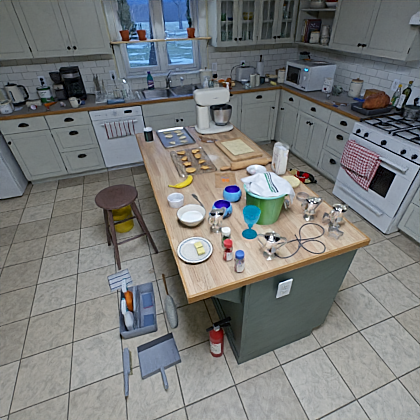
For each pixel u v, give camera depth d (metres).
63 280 2.191
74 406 1.492
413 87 2.632
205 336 1.797
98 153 3.379
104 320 1.902
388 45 2.460
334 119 2.931
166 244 2.506
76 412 1.470
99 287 2.129
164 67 3.669
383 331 1.804
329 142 3.095
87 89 3.436
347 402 1.485
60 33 2.788
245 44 3.476
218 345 1.581
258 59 3.968
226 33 3.327
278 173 1.713
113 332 1.830
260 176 1.329
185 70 3.784
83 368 1.649
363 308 1.944
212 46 3.649
